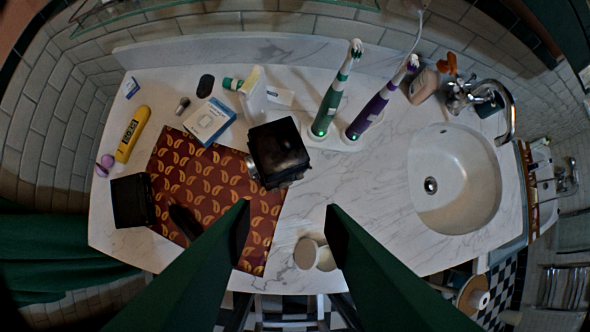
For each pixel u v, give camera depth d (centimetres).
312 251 29.9
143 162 35.0
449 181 59.7
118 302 44.3
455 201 57.2
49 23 14.8
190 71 43.5
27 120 16.6
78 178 40.1
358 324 38.8
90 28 15.5
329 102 27.7
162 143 36.5
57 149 30.2
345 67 21.4
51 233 17.8
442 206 56.4
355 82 47.3
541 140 78.4
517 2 18.8
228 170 36.9
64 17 17.1
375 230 36.4
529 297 75.4
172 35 36.0
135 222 28.1
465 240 37.1
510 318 77.0
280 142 25.6
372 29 36.9
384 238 36.0
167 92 41.0
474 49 35.6
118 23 27.7
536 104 49.0
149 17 29.4
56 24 16.9
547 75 32.0
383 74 48.1
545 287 58.9
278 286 31.0
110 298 40.5
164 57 39.9
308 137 39.9
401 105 46.9
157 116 38.7
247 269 31.3
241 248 7.1
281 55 43.3
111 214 29.8
